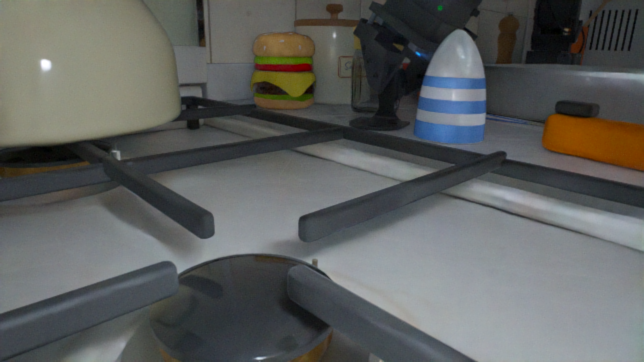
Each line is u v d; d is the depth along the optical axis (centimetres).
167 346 10.7
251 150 26.5
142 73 25.3
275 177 32.6
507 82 44.4
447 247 21.7
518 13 118.6
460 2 35.8
